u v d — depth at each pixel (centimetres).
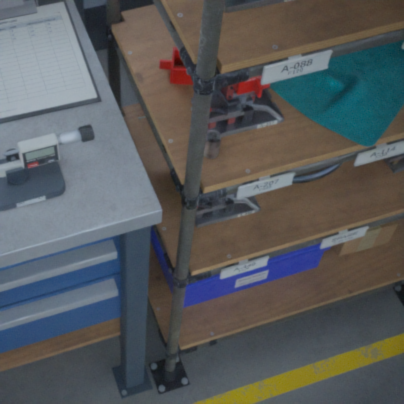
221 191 135.2
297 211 166.6
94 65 148.5
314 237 163.8
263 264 163.9
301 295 198.4
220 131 138.9
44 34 153.2
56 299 155.1
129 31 156.4
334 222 164.8
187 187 131.4
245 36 111.4
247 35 111.5
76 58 149.2
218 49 109.8
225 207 163.4
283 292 198.9
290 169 137.9
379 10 114.6
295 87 146.6
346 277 201.5
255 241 162.1
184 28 112.4
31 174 130.3
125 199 129.6
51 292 155.0
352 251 205.4
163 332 192.3
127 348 180.6
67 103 142.2
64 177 132.4
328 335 212.3
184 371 205.7
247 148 138.0
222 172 134.8
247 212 165.2
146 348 210.2
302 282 200.6
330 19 113.5
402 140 142.2
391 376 205.2
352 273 202.2
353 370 206.2
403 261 204.3
